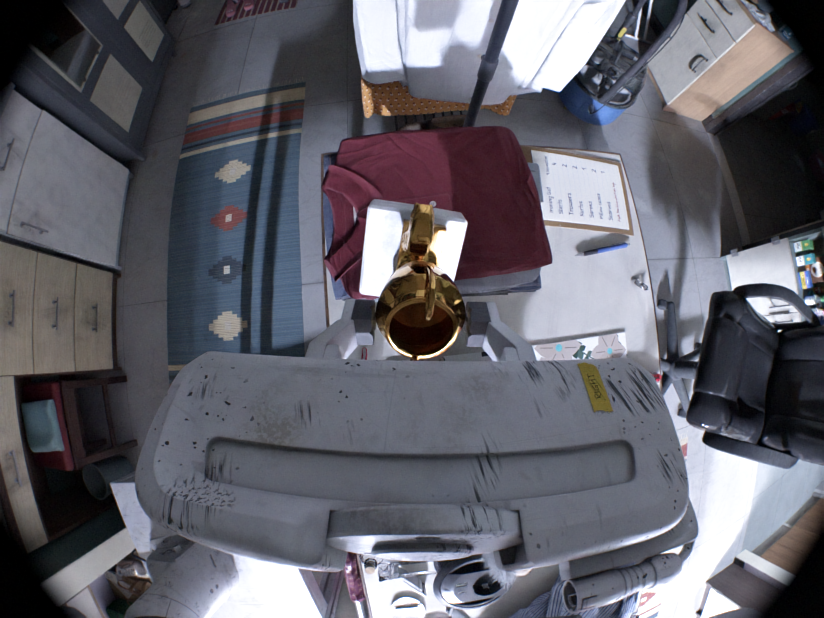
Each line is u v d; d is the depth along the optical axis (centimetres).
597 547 6.7
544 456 9.2
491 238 45.2
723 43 86.5
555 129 139.8
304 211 128.7
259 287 124.0
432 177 46.7
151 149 128.5
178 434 8.6
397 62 53.9
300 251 126.8
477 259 43.6
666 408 10.0
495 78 59.2
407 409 10.3
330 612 50.5
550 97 142.2
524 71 55.1
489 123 137.8
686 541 7.1
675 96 133.1
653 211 138.4
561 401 10.5
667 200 140.0
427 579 47.2
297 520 6.8
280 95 134.1
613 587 6.4
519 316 53.1
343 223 45.8
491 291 48.6
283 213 127.7
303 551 6.5
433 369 11.6
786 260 93.4
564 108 140.1
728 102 124.2
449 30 47.5
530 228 44.9
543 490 8.3
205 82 134.1
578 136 140.3
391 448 9.2
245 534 6.1
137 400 115.5
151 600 27.6
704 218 141.0
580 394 10.6
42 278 72.7
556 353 52.4
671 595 115.8
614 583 6.5
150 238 123.8
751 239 143.0
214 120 131.2
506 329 14.4
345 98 135.7
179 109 131.7
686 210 140.4
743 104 113.2
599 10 37.5
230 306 122.5
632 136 143.1
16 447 51.5
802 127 152.1
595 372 11.3
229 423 9.5
